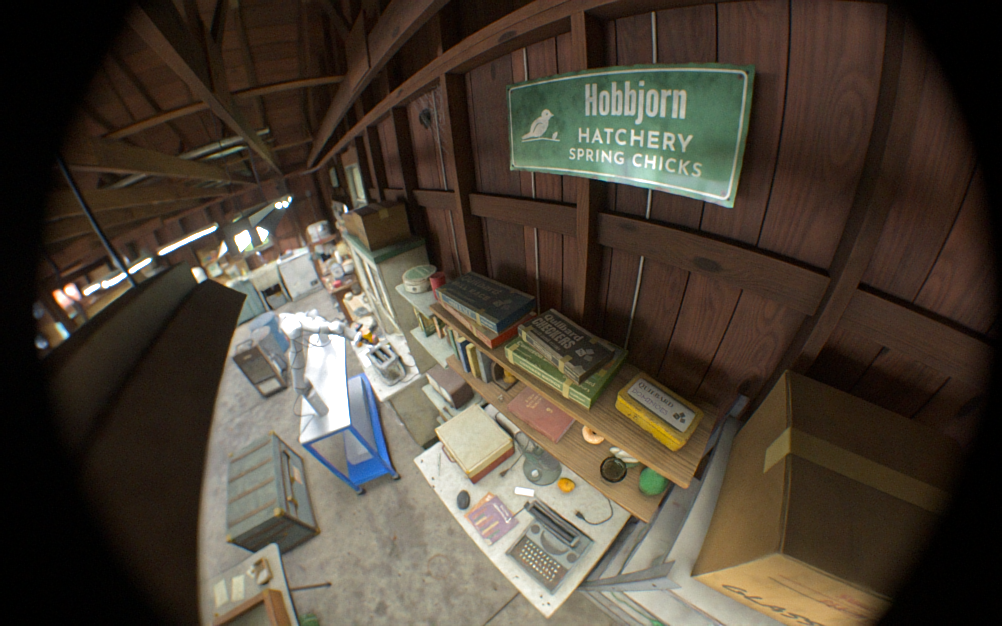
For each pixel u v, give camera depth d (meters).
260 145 1.391
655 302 0.705
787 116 0.296
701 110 0.356
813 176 0.305
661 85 0.382
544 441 0.876
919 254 0.186
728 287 0.530
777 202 0.379
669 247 0.570
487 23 0.647
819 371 0.398
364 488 1.744
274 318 3.133
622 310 0.806
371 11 0.610
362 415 2.055
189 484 0.063
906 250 0.205
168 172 0.788
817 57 0.207
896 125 0.135
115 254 0.106
